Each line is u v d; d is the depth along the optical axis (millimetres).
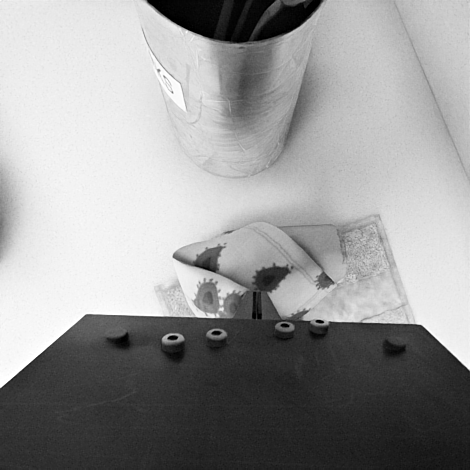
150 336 89
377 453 56
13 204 265
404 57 308
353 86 302
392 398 70
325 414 65
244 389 70
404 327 104
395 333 100
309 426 61
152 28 166
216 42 152
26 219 266
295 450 56
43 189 268
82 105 272
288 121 248
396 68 307
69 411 61
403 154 307
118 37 276
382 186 304
